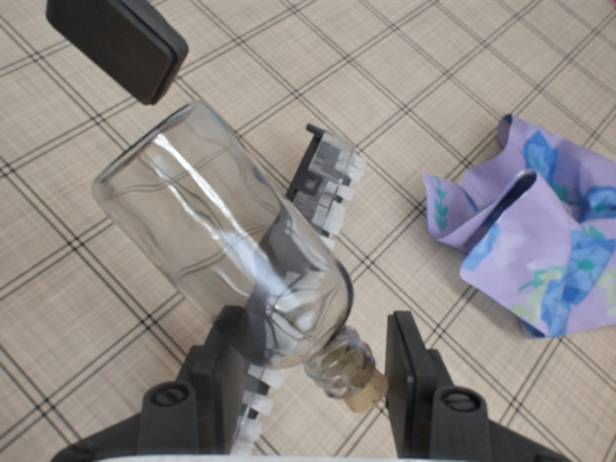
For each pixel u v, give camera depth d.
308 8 0.483
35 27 0.398
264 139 0.404
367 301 0.364
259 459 0.089
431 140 0.448
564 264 0.339
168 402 0.117
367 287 0.369
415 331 0.145
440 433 0.106
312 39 0.466
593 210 0.401
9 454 0.274
